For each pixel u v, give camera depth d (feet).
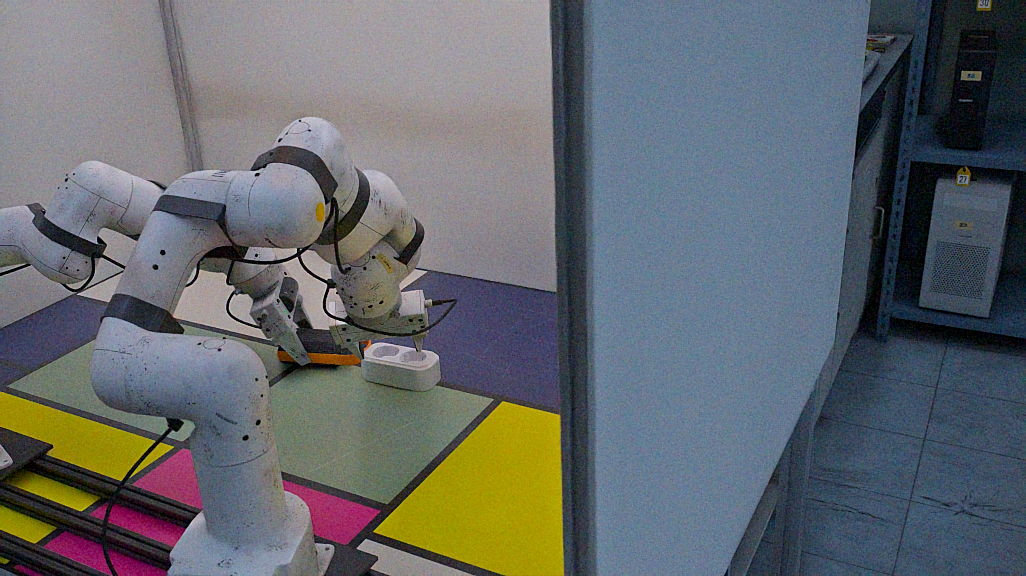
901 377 9.745
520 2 5.024
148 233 3.241
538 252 5.569
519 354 4.960
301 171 3.309
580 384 2.014
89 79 5.775
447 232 5.825
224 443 2.972
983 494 7.997
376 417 4.473
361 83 5.703
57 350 5.240
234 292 4.717
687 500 2.812
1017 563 7.239
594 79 1.742
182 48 6.271
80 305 5.761
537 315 5.359
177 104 6.398
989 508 7.831
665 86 2.079
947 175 9.753
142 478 4.116
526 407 4.492
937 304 10.091
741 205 2.816
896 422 9.017
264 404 3.028
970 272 9.803
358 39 5.593
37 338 5.384
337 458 4.185
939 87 10.602
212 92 6.295
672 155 2.194
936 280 10.002
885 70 9.014
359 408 4.552
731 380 3.058
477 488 3.944
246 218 3.264
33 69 5.444
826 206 4.077
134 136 6.133
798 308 3.884
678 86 2.154
